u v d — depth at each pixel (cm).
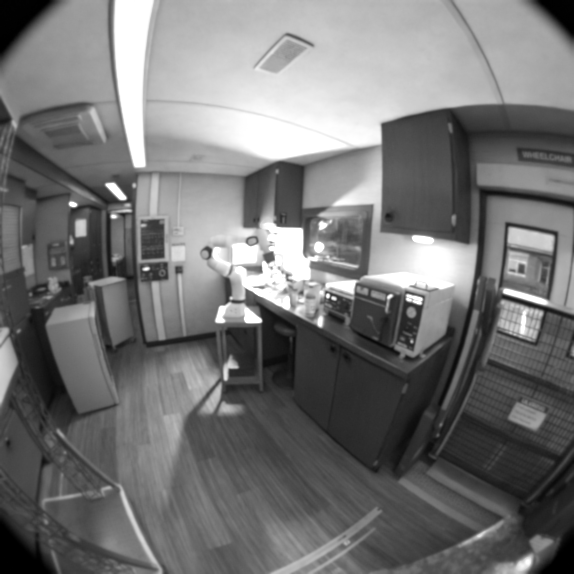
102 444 104.0
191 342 289.6
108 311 222.5
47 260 166.6
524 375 72.2
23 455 37.6
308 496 101.5
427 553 48.5
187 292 278.4
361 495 99.6
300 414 178.4
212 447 134.1
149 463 105.4
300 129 137.9
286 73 73.2
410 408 107.1
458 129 83.3
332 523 81.7
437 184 92.5
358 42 48.1
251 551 62.2
